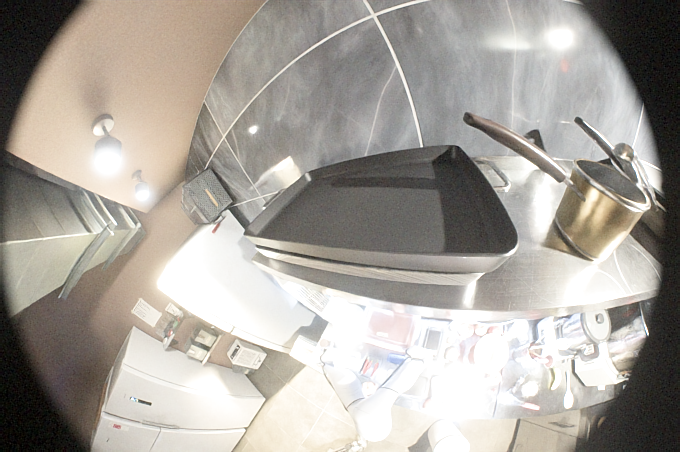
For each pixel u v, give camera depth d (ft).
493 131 0.210
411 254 0.285
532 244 0.230
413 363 1.047
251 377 4.369
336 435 1.916
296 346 3.206
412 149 0.743
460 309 0.280
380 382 1.766
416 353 1.218
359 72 0.601
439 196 0.485
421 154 0.731
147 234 2.640
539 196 0.285
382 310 2.785
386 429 0.419
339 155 1.094
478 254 0.201
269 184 1.718
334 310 2.340
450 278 0.305
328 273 0.595
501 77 0.222
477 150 0.582
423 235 0.399
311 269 0.649
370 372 1.996
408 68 0.476
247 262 3.082
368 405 0.621
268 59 0.655
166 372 1.391
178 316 2.975
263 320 3.258
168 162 1.755
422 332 2.199
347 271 0.505
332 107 0.837
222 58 0.652
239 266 2.911
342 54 0.540
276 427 2.302
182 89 0.663
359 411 0.579
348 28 0.396
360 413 0.556
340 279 0.549
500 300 0.220
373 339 2.383
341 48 0.510
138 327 1.730
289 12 0.342
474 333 1.596
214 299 2.339
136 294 2.019
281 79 0.771
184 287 1.863
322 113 0.895
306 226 0.711
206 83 0.848
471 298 0.281
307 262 0.591
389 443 1.281
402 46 0.391
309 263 0.592
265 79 0.794
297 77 0.735
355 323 2.861
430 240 0.375
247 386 3.567
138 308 1.952
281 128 1.106
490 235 0.272
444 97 0.498
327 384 3.674
